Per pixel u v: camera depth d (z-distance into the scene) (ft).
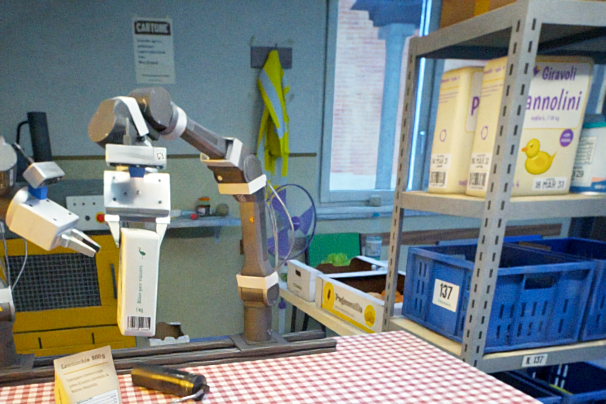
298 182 11.103
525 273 4.434
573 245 5.923
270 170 10.860
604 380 5.766
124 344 9.387
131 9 9.212
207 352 4.294
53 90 9.361
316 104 10.608
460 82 4.501
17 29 8.902
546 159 4.333
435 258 5.083
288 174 10.986
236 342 4.434
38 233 2.679
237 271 11.485
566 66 4.075
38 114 8.518
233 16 9.654
